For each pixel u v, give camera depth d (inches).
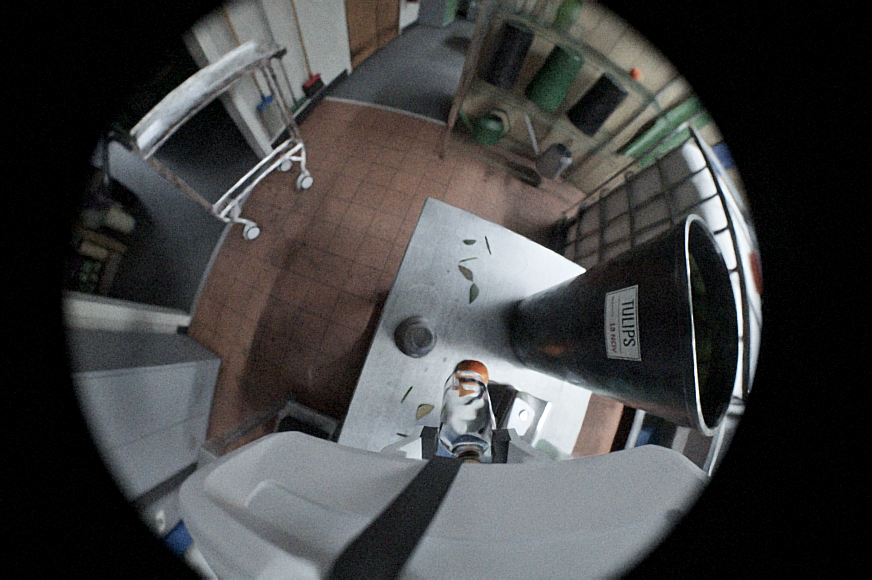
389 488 2.42
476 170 60.14
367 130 59.34
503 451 3.89
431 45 75.60
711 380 5.09
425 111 63.27
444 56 73.71
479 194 58.58
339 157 56.60
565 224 52.63
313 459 2.94
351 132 58.71
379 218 54.29
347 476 2.62
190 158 52.44
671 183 20.11
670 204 19.75
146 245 45.63
